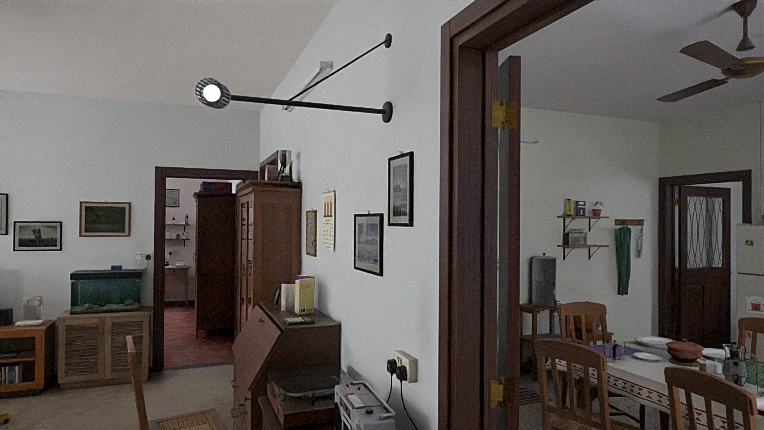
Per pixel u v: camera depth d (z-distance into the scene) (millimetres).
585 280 5708
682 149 5838
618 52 3654
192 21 3152
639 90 4687
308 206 3453
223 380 5039
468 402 1581
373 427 1674
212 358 5839
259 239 3534
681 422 2299
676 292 6230
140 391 2511
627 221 5923
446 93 1616
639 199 6017
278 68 4106
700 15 2996
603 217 5563
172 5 2919
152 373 5249
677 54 3686
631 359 3152
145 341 4926
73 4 2917
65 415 4105
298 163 3773
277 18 3094
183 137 5429
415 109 1865
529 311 5208
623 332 5909
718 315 6266
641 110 5510
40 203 4947
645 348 3435
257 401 2537
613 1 2817
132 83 4596
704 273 6174
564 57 3774
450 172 1601
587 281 5718
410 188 1866
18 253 4878
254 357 2740
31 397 4512
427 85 1775
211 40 3481
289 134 4113
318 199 3198
